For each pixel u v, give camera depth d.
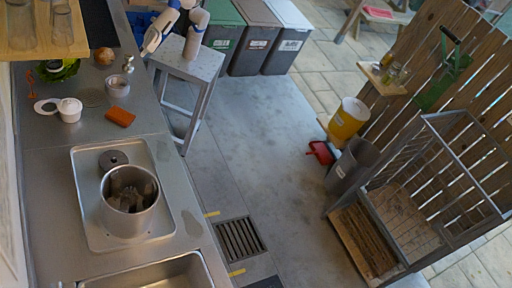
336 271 2.369
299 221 2.545
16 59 0.973
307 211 2.627
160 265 1.165
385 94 2.308
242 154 2.782
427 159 2.364
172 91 2.980
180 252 1.186
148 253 1.146
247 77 3.443
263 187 2.640
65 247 1.064
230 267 2.150
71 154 1.273
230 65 3.288
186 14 3.076
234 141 2.843
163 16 1.426
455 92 2.123
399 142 1.933
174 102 2.905
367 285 2.371
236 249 2.243
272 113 3.216
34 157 1.222
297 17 3.269
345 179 2.626
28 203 1.109
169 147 1.459
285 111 3.296
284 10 3.277
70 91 1.473
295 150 3.005
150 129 1.486
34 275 0.942
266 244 2.337
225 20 2.807
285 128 3.143
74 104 1.343
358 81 4.115
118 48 1.752
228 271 2.129
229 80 3.322
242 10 3.019
